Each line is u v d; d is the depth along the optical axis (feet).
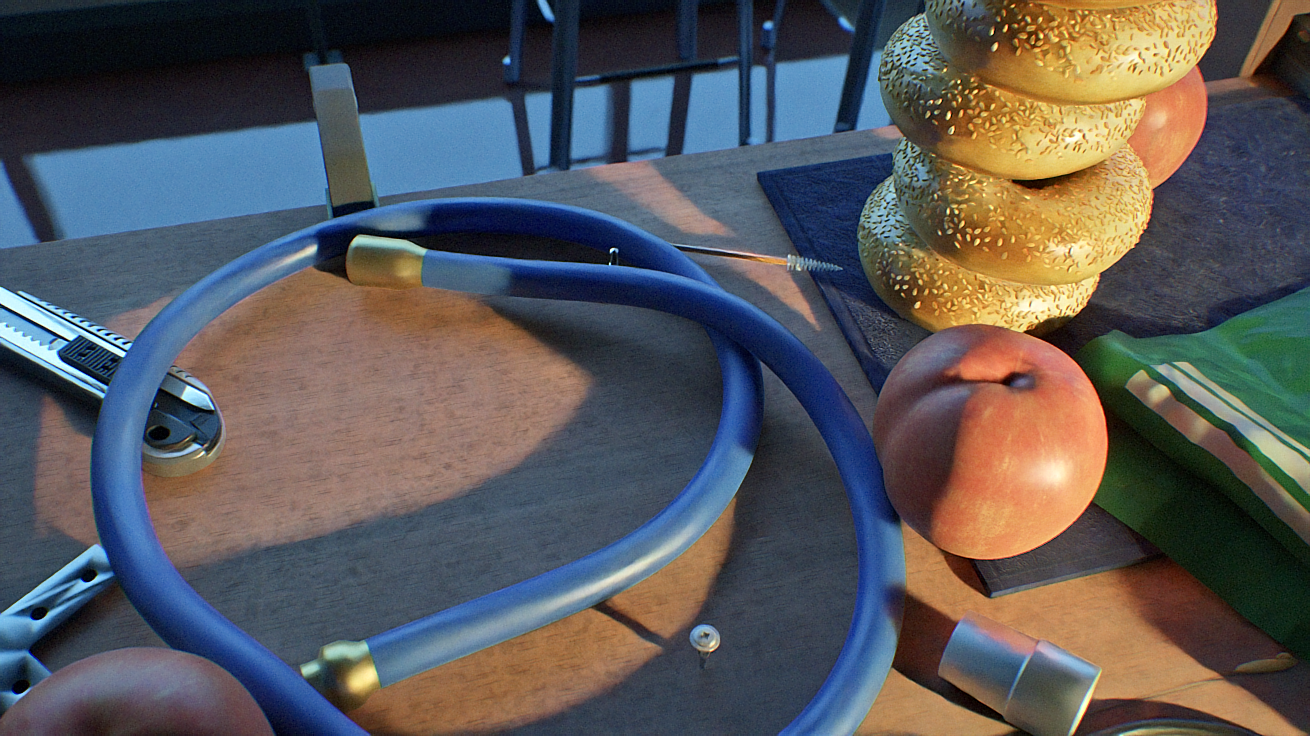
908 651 1.390
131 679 1.067
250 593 1.409
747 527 1.505
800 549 1.485
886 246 1.711
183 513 1.485
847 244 1.874
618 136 8.032
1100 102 1.433
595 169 2.007
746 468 1.522
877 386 1.663
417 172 7.670
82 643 1.355
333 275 1.799
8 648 1.330
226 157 7.698
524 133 8.013
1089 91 1.408
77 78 8.247
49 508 1.482
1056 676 1.261
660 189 1.977
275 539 1.463
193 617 1.252
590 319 1.755
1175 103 1.803
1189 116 1.824
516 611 1.339
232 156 7.708
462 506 1.510
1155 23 1.383
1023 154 1.504
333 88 1.897
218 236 1.850
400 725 1.301
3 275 1.770
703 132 8.104
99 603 1.391
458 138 7.943
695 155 2.046
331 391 1.636
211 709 1.065
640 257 1.794
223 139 7.831
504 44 8.773
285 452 1.559
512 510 1.508
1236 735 1.312
